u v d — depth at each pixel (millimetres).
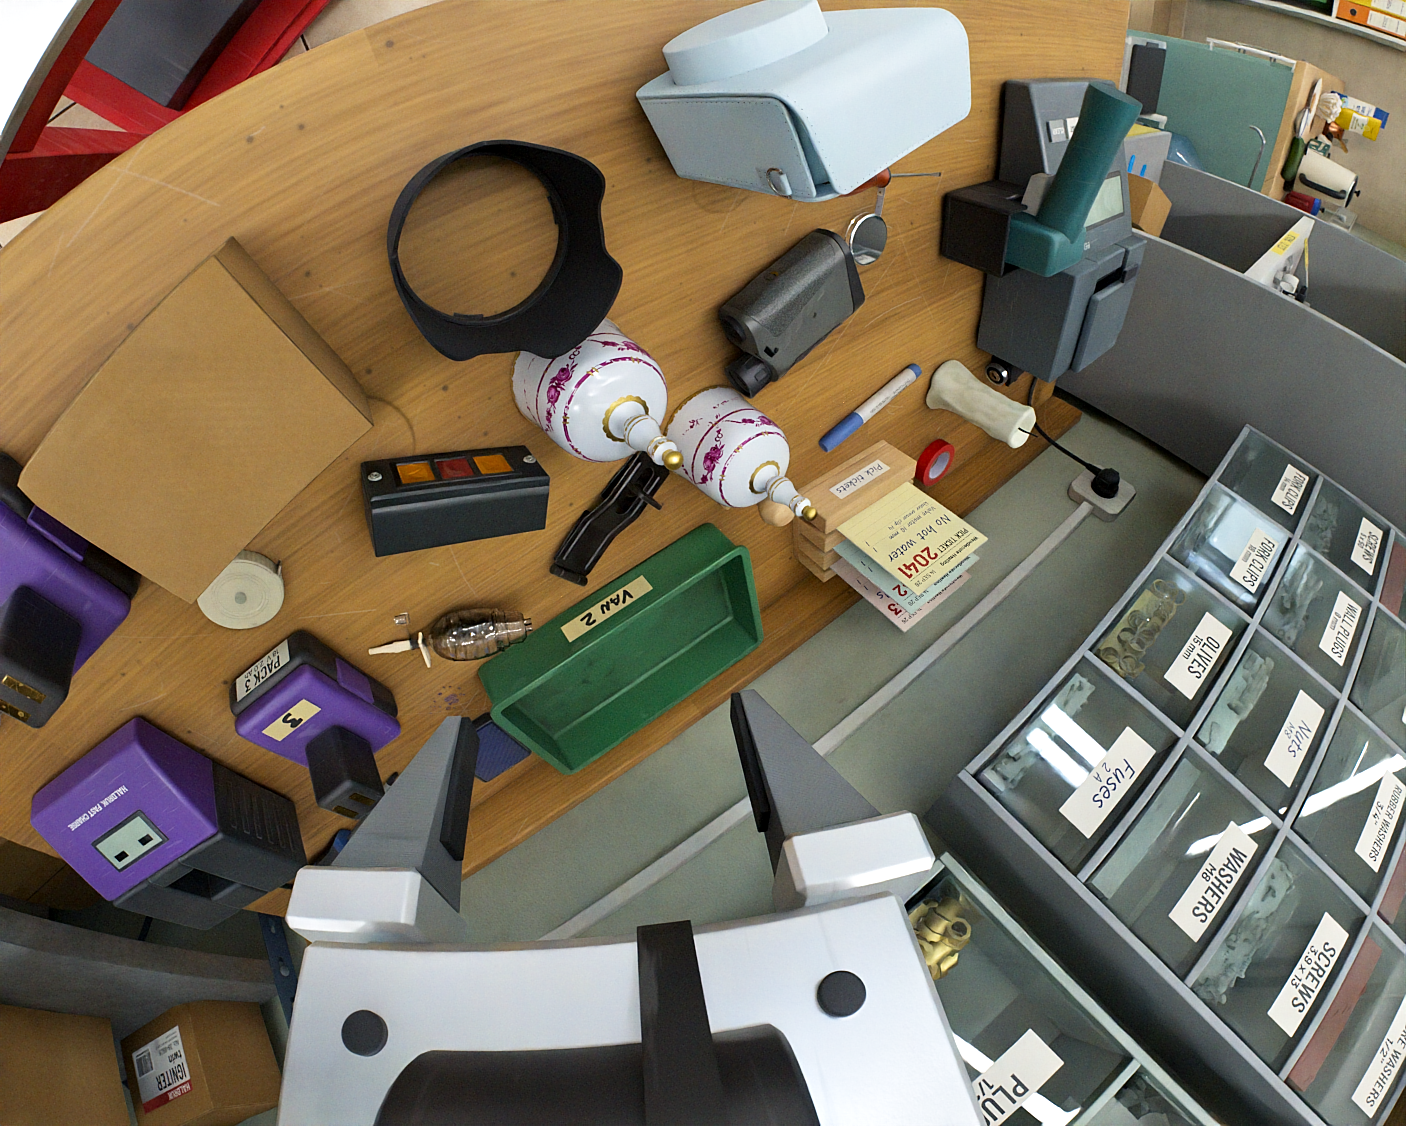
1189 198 820
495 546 370
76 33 83
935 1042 52
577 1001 56
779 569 620
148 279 152
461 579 368
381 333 241
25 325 121
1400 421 382
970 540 514
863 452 572
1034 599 626
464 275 249
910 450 635
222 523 191
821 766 104
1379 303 599
